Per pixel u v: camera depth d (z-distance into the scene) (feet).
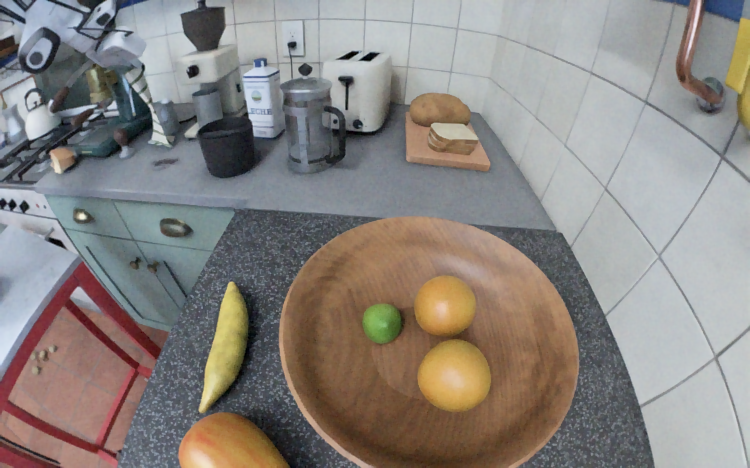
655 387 0.739
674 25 0.665
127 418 2.704
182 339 1.012
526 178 2.167
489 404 0.814
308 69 1.655
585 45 1.326
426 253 1.266
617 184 1.164
